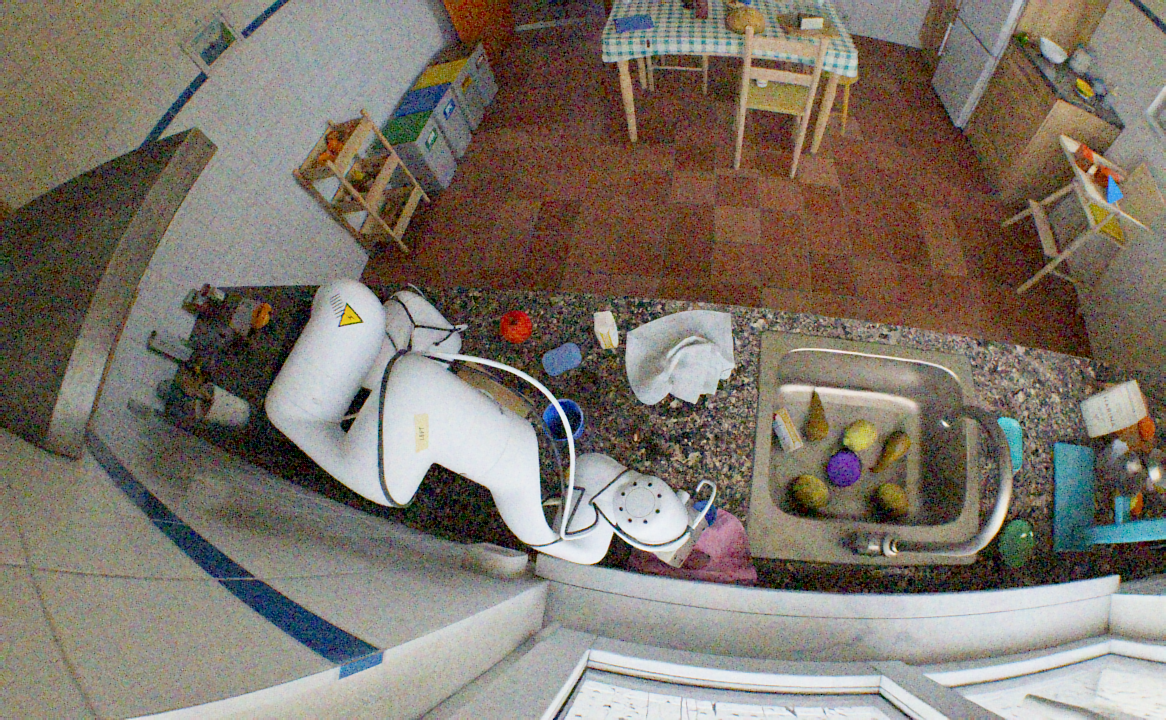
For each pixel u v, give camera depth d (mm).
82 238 269
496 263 2225
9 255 190
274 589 258
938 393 825
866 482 890
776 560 719
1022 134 1398
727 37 1566
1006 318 1575
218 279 1447
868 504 869
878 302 1756
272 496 639
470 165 2590
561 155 2454
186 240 1244
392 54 2195
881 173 2014
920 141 2057
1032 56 1113
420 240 2415
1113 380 623
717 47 1604
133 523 224
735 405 843
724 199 2115
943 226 1823
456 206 2461
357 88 2010
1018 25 1136
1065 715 123
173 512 307
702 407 855
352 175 2140
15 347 199
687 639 558
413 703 259
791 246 1944
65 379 249
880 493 834
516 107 2757
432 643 293
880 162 2043
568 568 631
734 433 823
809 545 712
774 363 854
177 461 556
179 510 324
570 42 3033
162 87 912
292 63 1512
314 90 1713
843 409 965
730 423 832
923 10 2089
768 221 2019
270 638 183
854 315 1759
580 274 2098
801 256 1915
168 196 360
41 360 227
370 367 395
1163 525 280
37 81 390
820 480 871
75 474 229
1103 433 557
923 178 1954
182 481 445
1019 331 1534
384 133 2203
